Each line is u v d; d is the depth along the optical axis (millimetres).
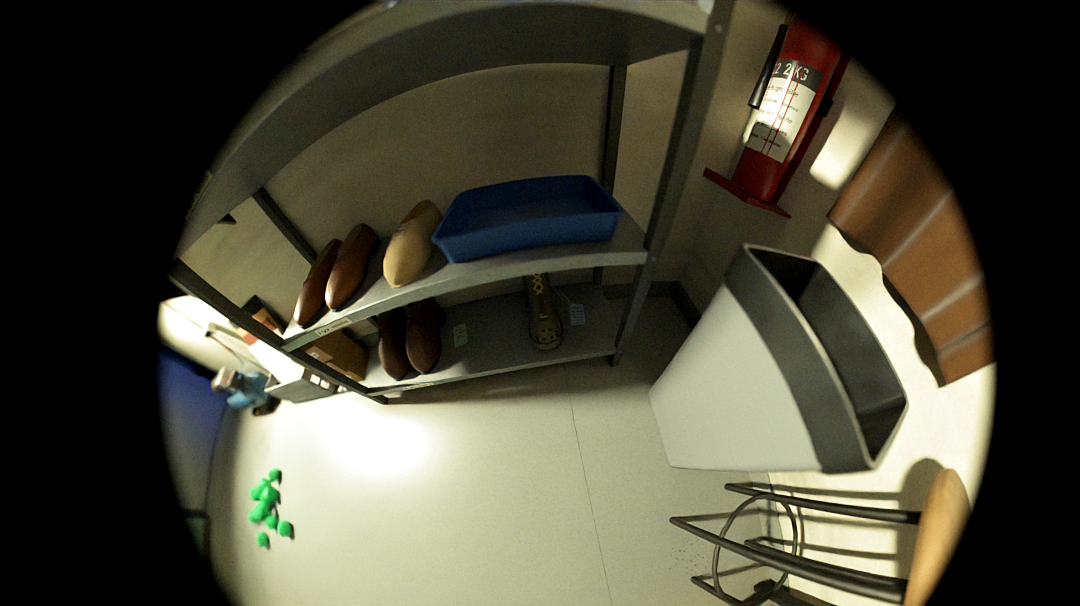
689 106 121
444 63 99
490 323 693
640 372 748
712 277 648
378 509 490
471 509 532
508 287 742
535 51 120
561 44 104
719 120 273
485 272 311
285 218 198
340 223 316
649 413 680
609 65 180
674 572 445
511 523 521
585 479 587
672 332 833
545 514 538
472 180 380
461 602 385
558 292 759
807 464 161
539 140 330
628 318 507
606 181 427
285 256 276
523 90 220
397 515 492
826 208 204
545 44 102
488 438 636
